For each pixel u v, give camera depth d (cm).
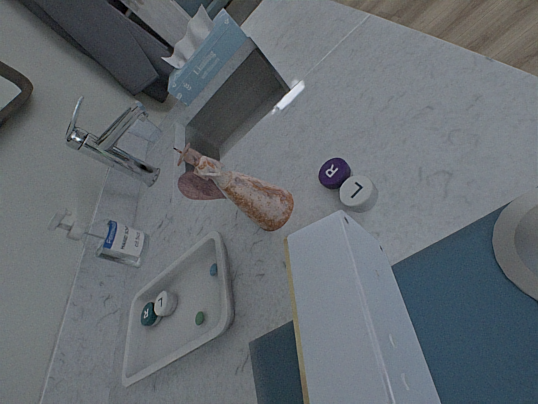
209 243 30.7
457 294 14.6
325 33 37.3
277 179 30.1
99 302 40.8
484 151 17.0
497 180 15.8
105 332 38.8
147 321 32.0
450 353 13.7
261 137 36.4
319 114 30.2
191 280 32.4
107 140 49.7
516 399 11.4
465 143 18.0
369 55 28.8
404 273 17.0
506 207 14.7
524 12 96.4
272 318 22.5
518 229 13.6
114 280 45.0
